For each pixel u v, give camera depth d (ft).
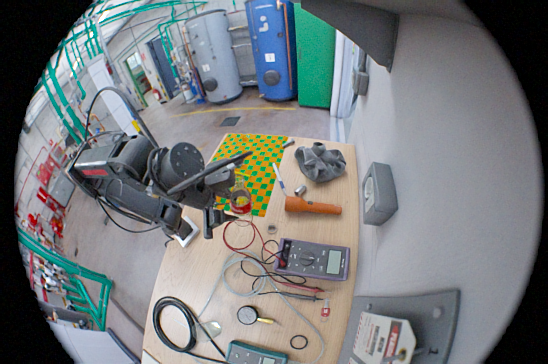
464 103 0.240
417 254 0.516
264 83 7.498
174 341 0.927
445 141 0.393
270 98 8.170
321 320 1.061
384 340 0.352
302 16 3.886
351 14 0.563
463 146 0.291
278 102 8.615
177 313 1.111
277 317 1.112
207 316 1.118
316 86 6.727
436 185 0.461
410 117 0.660
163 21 5.070
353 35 0.704
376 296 0.766
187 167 0.664
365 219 0.984
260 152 2.132
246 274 1.338
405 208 0.707
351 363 0.458
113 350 1.322
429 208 0.496
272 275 1.249
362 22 0.589
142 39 5.799
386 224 0.911
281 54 5.956
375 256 0.968
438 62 0.300
